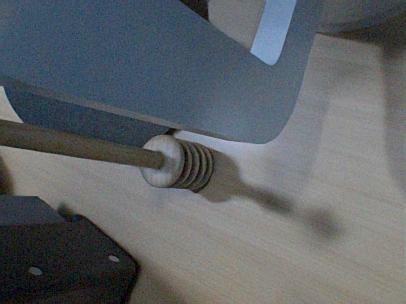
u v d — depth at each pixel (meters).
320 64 0.156
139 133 0.180
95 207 0.205
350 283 0.141
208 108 0.073
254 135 0.091
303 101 0.157
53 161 0.225
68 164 0.219
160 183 0.155
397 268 0.134
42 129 0.110
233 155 0.169
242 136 0.086
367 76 0.146
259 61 0.089
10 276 0.136
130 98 0.056
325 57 0.155
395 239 0.135
